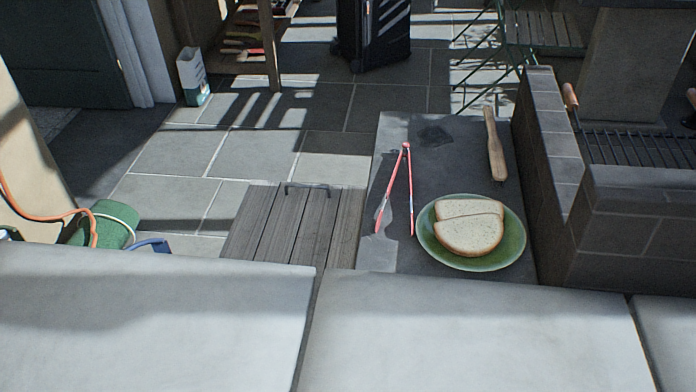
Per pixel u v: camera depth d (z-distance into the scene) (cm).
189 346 68.7
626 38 231.9
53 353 68.6
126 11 263.4
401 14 303.3
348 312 72.0
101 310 73.5
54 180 199.5
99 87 284.6
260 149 261.5
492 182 106.8
